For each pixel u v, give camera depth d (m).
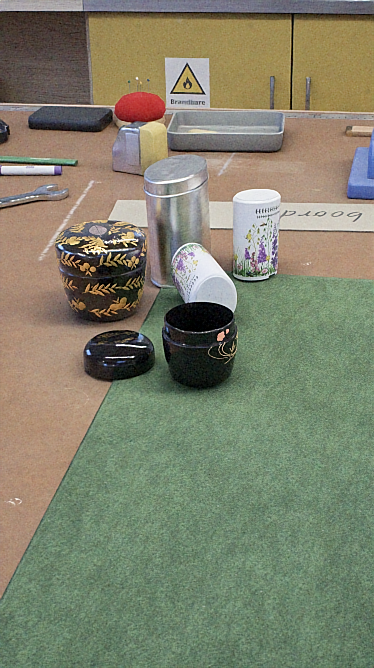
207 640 0.634
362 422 0.849
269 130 1.586
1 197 1.360
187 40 2.748
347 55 2.691
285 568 0.692
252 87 2.775
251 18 2.692
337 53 2.693
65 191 1.348
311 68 2.723
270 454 0.812
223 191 1.359
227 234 1.226
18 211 1.312
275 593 0.670
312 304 1.047
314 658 0.619
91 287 1.000
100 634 0.641
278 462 0.802
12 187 1.394
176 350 0.882
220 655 0.623
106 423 0.859
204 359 0.879
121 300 1.014
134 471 0.795
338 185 1.369
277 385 0.906
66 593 0.675
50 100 3.532
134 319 1.034
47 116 1.632
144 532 0.729
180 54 2.769
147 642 0.634
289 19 2.675
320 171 1.421
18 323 1.032
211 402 0.883
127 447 0.825
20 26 3.432
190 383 0.896
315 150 1.505
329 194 1.339
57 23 3.405
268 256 1.092
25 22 3.422
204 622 0.648
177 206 1.053
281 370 0.929
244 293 1.073
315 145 1.526
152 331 1.004
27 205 1.331
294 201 1.319
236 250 1.091
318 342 0.974
